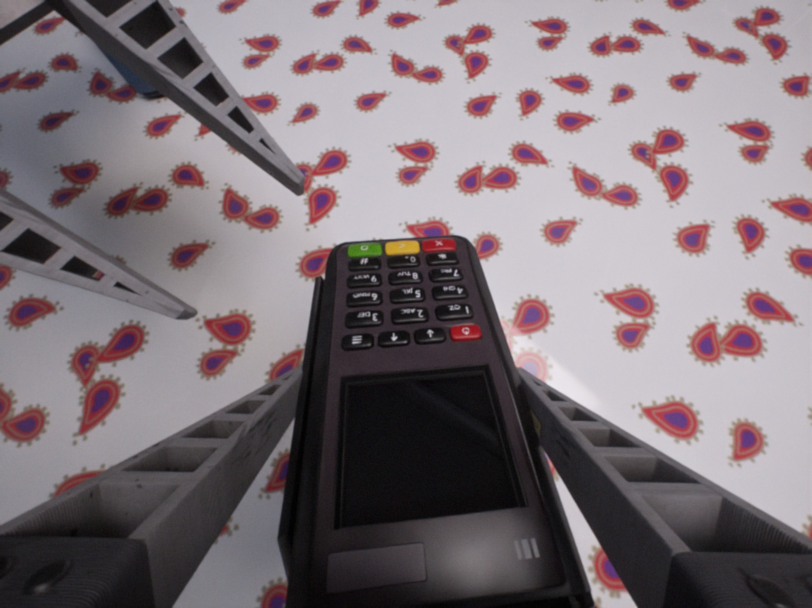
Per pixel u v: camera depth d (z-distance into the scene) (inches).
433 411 4.26
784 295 9.58
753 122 11.64
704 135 11.49
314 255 10.24
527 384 4.43
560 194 10.81
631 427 8.51
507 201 10.76
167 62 3.94
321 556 3.17
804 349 9.07
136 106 12.36
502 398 4.22
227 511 2.81
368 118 11.99
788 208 10.50
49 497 8.21
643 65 12.61
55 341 9.49
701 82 12.28
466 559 3.15
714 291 9.65
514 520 3.35
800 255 9.97
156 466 2.81
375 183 11.07
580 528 7.82
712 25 13.25
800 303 9.49
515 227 10.44
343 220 10.63
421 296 5.31
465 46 13.10
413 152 11.46
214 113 3.97
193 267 10.18
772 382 8.81
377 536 3.27
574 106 12.01
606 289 9.73
